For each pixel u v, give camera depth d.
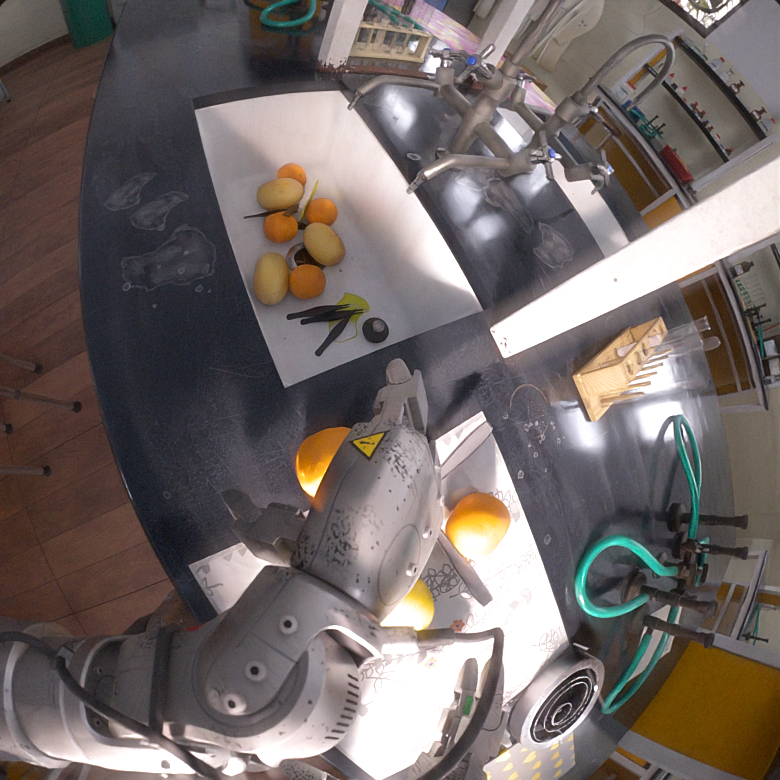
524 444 0.310
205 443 0.218
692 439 0.435
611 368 0.298
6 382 0.641
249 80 0.296
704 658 0.336
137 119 0.233
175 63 0.262
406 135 0.353
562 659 0.272
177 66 0.263
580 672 0.286
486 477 0.287
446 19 0.606
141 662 0.060
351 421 0.259
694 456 0.423
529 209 0.398
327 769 0.721
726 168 0.906
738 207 0.087
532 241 0.381
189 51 0.274
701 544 0.360
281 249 0.473
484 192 0.372
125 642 0.068
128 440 0.196
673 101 1.024
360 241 0.517
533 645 0.270
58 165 0.784
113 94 0.221
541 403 0.327
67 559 0.638
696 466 0.411
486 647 0.254
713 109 0.816
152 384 0.211
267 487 0.228
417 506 0.130
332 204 0.459
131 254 0.218
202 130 0.320
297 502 0.233
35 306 0.725
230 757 0.053
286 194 0.437
